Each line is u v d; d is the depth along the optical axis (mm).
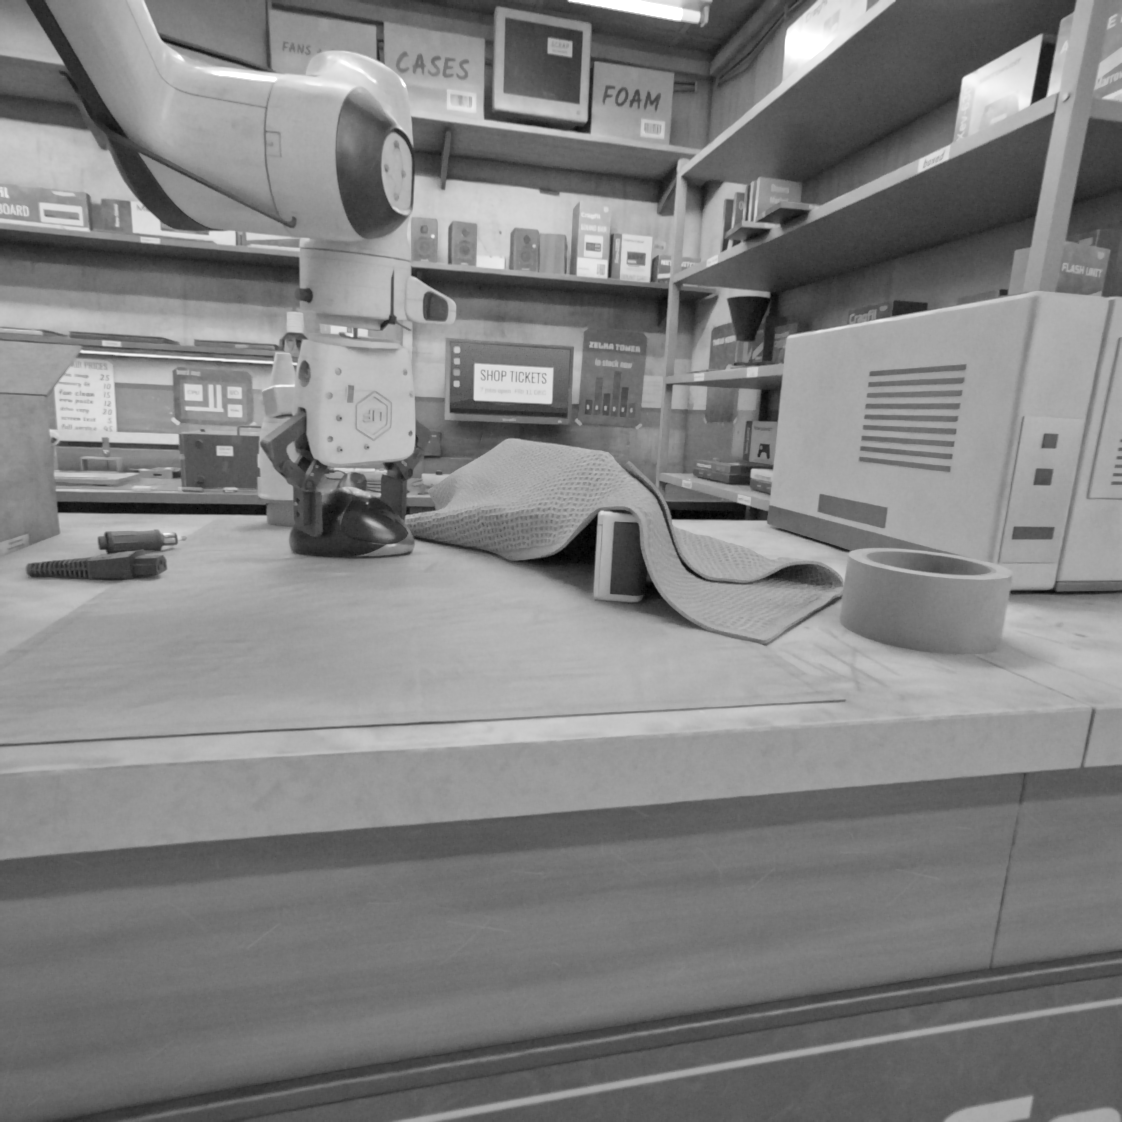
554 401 3019
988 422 590
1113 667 428
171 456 2880
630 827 352
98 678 340
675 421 3347
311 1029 336
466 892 339
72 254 2687
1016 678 401
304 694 333
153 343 2594
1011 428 569
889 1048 411
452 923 341
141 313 2775
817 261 2017
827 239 1774
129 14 381
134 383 2819
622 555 513
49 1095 314
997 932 424
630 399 3275
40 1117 315
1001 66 1329
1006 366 573
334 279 543
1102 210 1387
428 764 289
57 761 264
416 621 454
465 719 314
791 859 378
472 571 602
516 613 483
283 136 431
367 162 446
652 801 317
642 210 3118
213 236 2730
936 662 422
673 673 382
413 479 3048
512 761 297
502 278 2871
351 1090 338
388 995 341
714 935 377
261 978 325
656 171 2972
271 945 322
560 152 2805
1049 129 1091
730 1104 393
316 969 330
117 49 378
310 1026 335
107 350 2561
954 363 626
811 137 2007
